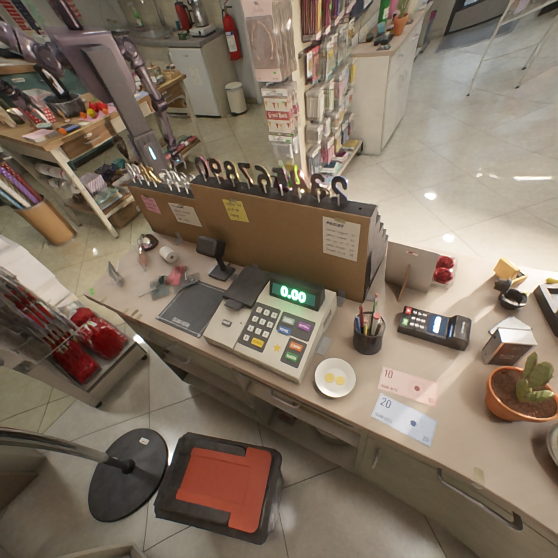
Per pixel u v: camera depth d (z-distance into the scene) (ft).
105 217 9.209
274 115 6.965
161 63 14.504
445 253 3.474
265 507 3.428
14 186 8.850
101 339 5.335
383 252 3.439
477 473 2.153
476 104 11.980
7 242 6.278
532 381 2.013
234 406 5.443
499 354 2.449
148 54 14.537
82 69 6.262
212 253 3.328
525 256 6.956
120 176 10.173
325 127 8.104
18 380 6.804
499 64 13.608
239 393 4.667
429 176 9.456
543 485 2.116
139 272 4.028
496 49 14.549
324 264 3.021
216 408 5.730
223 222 3.321
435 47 16.622
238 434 5.375
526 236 7.332
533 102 11.157
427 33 16.893
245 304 3.028
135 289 3.832
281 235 3.012
